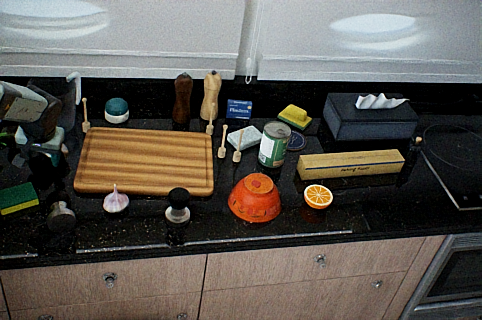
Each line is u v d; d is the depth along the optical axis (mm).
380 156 1464
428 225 1346
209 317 1403
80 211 1192
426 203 1413
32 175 1255
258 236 1221
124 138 1392
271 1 1507
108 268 1176
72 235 1135
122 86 1518
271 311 1456
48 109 1053
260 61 1632
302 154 1492
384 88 1756
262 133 1539
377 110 1584
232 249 1212
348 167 1418
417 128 1690
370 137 1588
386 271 1459
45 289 1173
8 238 1102
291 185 1380
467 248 1479
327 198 1313
